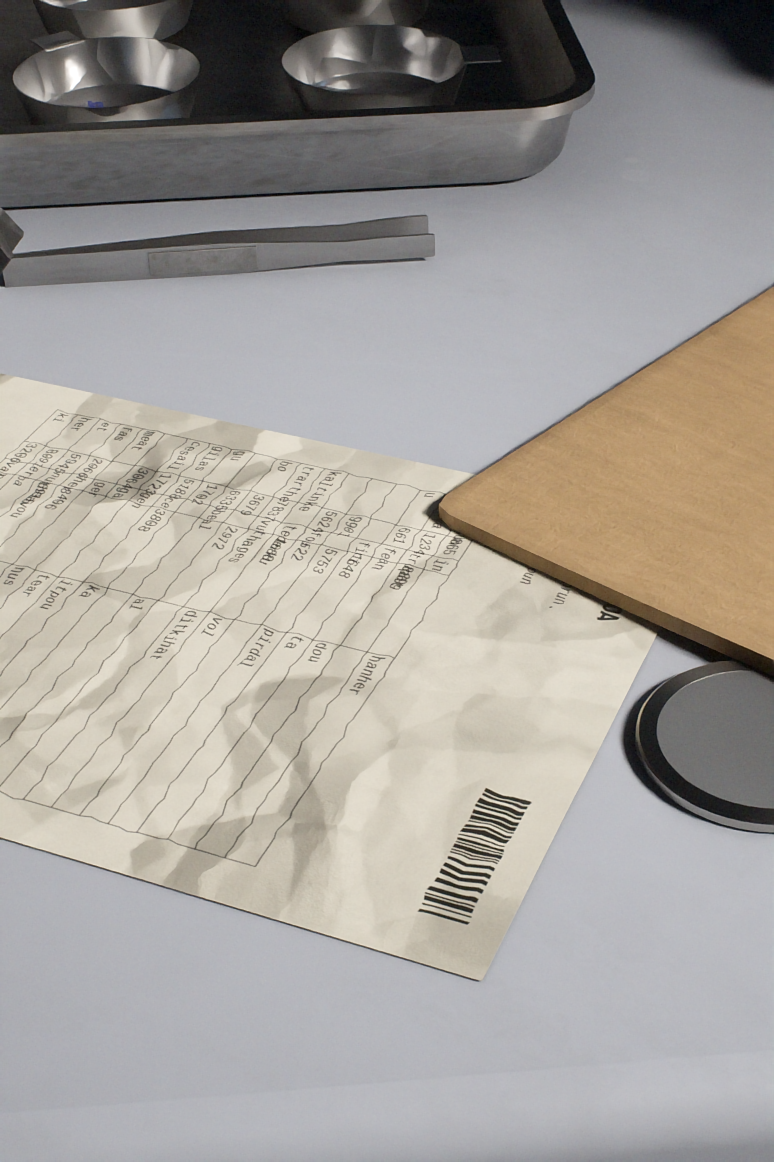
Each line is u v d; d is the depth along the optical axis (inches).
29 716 15.11
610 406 18.46
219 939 13.21
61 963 13.05
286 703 15.19
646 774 14.50
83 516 17.32
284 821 14.11
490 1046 12.43
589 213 22.21
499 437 18.35
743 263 21.16
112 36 25.94
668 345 19.72
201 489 17.65
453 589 16.36
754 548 16.49
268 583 16.47
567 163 23.32
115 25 25.80
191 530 17.12
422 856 13.80
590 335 19.91
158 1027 12.59
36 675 15.51
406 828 14.04
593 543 16.59
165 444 18.28
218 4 27.79
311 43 24.77
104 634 15.93
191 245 20.84
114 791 14.40
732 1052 12.36
